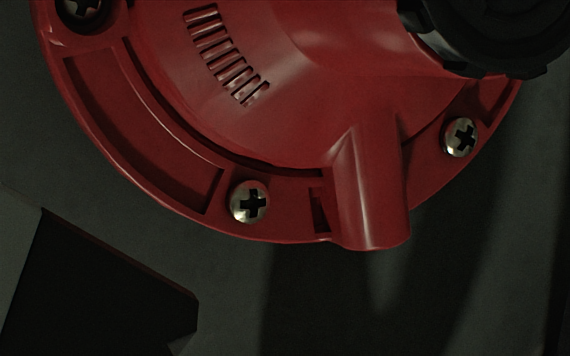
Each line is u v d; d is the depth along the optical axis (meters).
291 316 0.256
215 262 0.245
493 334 0.285
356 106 0.200
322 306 0.259
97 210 0.230
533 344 0.292
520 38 0.165
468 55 0.160
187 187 0.202
